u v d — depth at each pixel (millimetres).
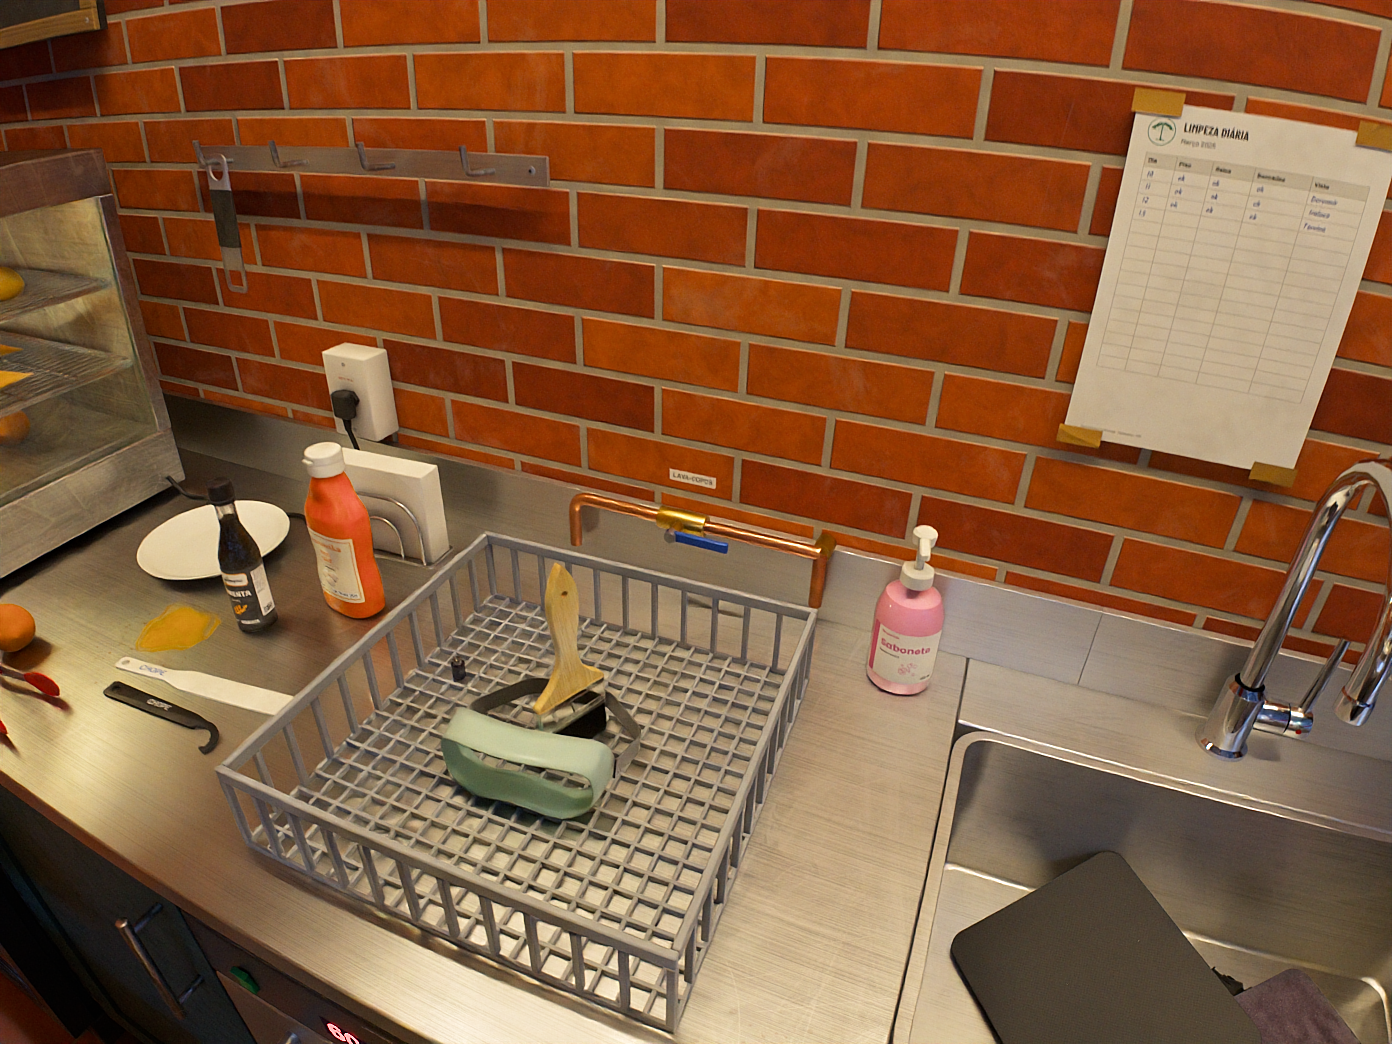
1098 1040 676
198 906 611
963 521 855
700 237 827
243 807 699
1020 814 831
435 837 684
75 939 1058
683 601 876
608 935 514
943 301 762
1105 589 826
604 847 674
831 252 782
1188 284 666
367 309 1045
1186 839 764
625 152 817
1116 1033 674
